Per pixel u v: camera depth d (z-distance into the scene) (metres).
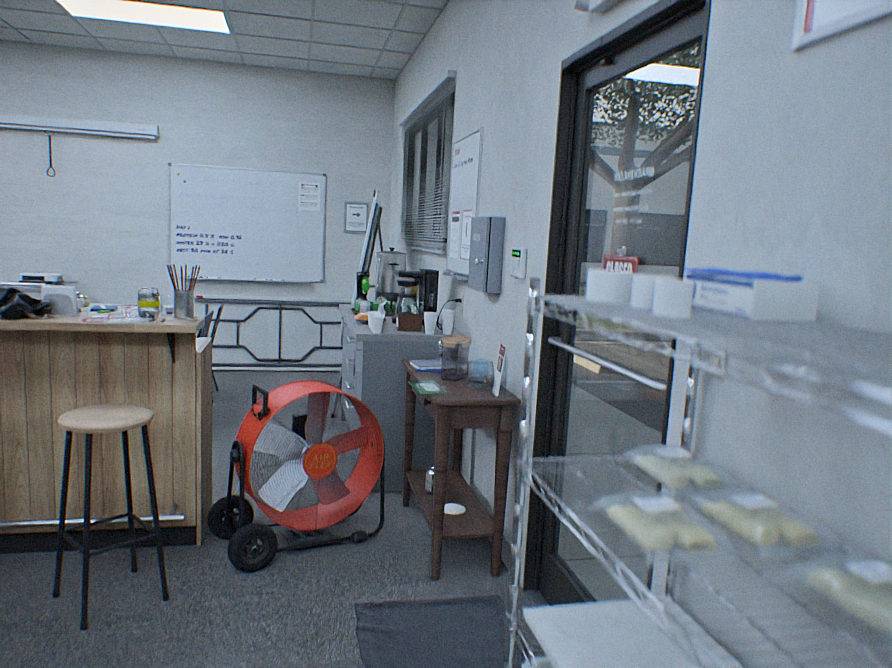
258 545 2.887
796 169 1.347
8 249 6.377
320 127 6.808
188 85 6.490
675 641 0.917
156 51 6.244
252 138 6.686
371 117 6.899
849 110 1.220
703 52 1.653
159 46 6.060
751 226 1.477
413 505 3.695
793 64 1.360
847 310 1.217
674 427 1.759
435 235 5.053
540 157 2.759
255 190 6.756
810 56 1.316
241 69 6.568
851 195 1.213
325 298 7.066
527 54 2.938
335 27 5.219
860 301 1.189
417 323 3.874
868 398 1.169
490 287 3.238
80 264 6.530
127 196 6.526
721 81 1.590
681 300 1.160
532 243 2.833
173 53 6.256
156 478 3.012
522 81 2.996
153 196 6.575
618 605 1.617
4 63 6.137
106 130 6.296
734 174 1.537
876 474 1.150
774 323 1.158
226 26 5.313
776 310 1.183
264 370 6.911
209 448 3.343
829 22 1.264
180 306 2.888
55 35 5.872
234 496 3.163
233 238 6.781
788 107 1.372
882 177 1.149
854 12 1.208
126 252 6.601
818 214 1.288
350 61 6.240
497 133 3.355
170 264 6.689
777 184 1.399
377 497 3.780
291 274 6.957
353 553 3.108
